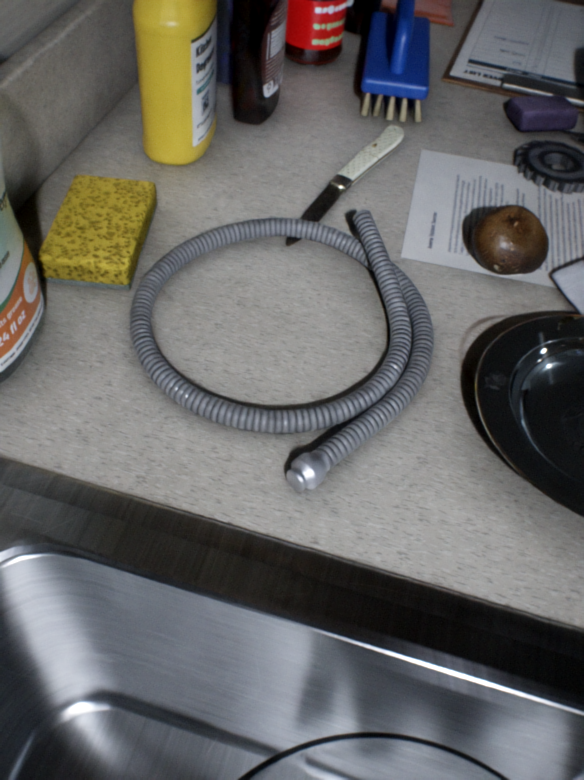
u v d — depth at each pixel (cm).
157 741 51.7
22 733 50.1
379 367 51.1
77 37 62.1
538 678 37.0
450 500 44.1
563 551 42.3
